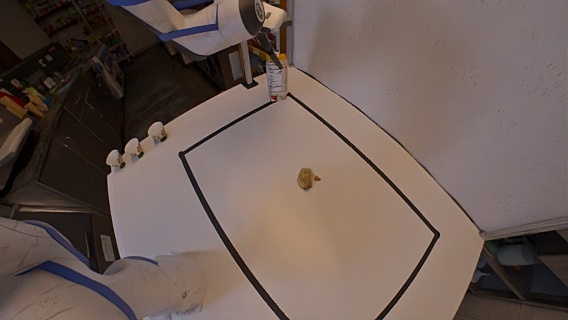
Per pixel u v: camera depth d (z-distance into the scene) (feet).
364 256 1.279
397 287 1.088
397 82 1.504
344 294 1.121
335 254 1.313
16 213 1.047
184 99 6.141
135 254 1.263
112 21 7.435
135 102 6.444
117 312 0.313
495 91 0.733
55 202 1.552
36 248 0.263
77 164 2.191
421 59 1.143
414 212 1.442
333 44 1.886
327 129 2.021
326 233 1.416
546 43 0.374
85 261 0.413
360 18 1.374
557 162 0.508
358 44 1.616
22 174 1.186
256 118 2.133
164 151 1.917
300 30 2.156
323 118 2.116
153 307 0.605
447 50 0.906
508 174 0.845
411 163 1.749
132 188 1.650
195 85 6.635
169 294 0.759
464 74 0.880
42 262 0.254
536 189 0.662
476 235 1.195
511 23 0.464
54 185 1.503
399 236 1.336
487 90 0.778
